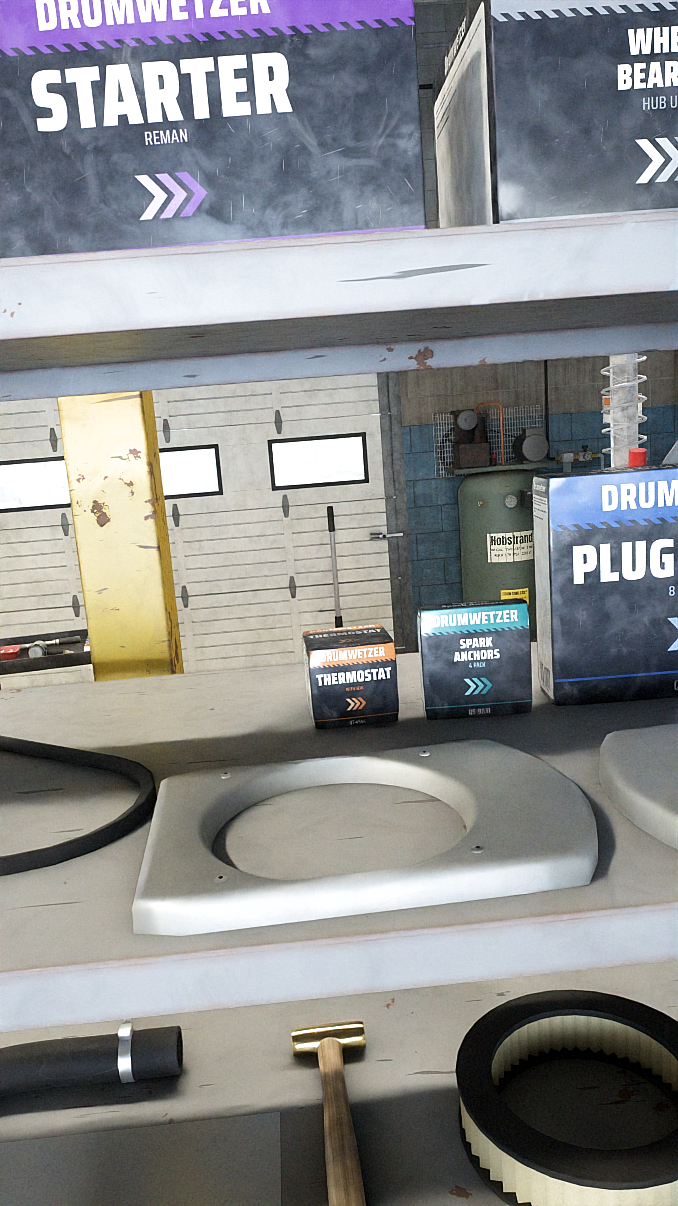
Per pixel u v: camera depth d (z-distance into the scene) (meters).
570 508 0.743
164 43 0.455
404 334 0.849
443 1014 0.964
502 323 0.817
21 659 3.917
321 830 0.577
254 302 0.394
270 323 0.672
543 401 6.631
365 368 0.926
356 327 0.750
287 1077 0.889
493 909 0.470
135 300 0.391
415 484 6.688
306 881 0.477
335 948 0.457
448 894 0.479
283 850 0.554
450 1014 0.963
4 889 0.533
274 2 0.453
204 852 0.522
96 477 1.056
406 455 6.643
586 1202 0.691
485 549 6.164
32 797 0.669
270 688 0.899
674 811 0.525
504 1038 0.847
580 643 0.765
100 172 0.467
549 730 0.722
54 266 0.386
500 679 0.759
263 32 0.455
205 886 0.480
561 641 0.764
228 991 0.458
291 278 0.393
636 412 1.269
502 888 0.481
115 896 0.514
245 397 6.438
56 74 0.457
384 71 0.460
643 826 0.543
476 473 6.270
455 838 0.552
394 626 6.830
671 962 1.022
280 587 6.723
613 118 0.472
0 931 0.487
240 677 0.948
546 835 0.507
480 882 0.480
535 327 0.885
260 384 6.427
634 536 0.747
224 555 6.649
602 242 0.398
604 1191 0.686
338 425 6.516
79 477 1.055
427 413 6.593
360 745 0.722
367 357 0.924
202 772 0.640
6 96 0.459
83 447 1.049
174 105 0.461
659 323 0.935
